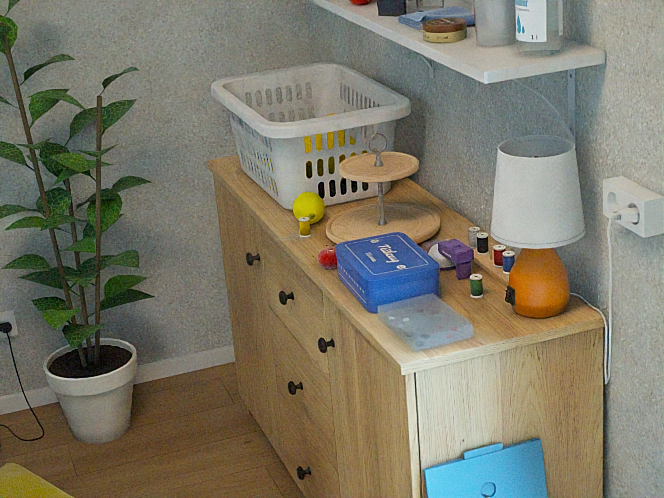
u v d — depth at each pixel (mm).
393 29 2532
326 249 2705
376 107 2990
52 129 3673
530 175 2266
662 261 2193
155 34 3687
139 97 3731
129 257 3466
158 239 3897
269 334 3230
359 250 2584
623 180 2238
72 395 3591
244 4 3749
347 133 2997
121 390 3636
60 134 3686
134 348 3712
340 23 3550
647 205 2138
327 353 2748
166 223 3889
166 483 3455
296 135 2902
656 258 2210
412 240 2617
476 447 2389
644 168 2190
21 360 3871
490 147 2769
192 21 3712
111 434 3683
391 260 2521
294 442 3201
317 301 2741
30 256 3571
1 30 3208
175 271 3951
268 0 3771
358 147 3024
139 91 3725
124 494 3420
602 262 2395
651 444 2353
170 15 3684
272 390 3323
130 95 3720
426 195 3088
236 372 3726
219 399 3883
